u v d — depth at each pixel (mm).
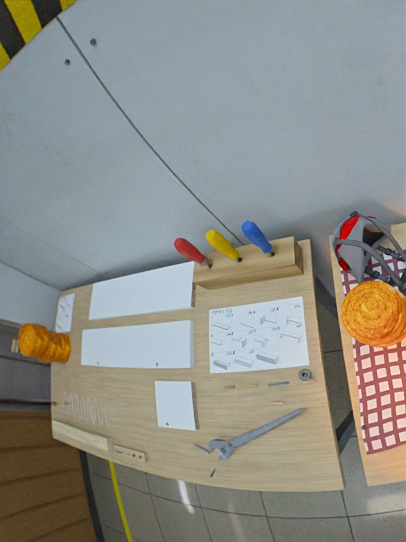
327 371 1249
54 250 437
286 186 518
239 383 526
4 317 329
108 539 582
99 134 262
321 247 796
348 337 573
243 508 916
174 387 495
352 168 511
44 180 258
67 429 377
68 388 456
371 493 993
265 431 462
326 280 1067
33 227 329
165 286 601
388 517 935
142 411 473
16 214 266
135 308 573
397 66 327
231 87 298
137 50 191
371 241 662
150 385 505
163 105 279
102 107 229
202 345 558
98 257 548
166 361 520
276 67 291
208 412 492
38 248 396
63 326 544
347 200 606
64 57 132
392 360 551
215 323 581
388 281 618
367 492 996
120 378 502
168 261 676
